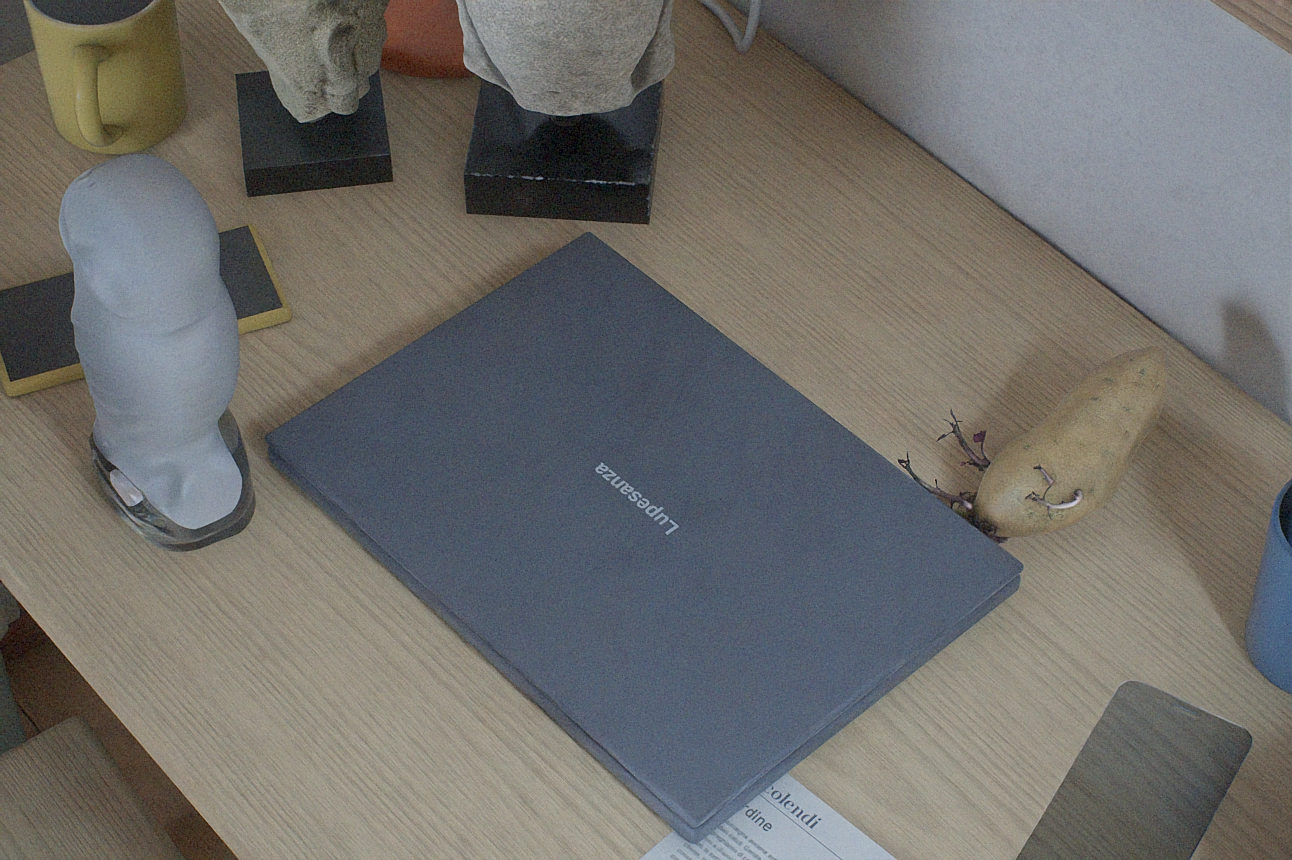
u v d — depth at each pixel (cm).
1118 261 141.2
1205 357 139.3
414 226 145.8
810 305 141.7
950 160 148.8
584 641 124.1
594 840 119.6
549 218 146.0
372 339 140.1
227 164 149.1
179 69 148.8
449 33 153.3
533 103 142.0
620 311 138.3
